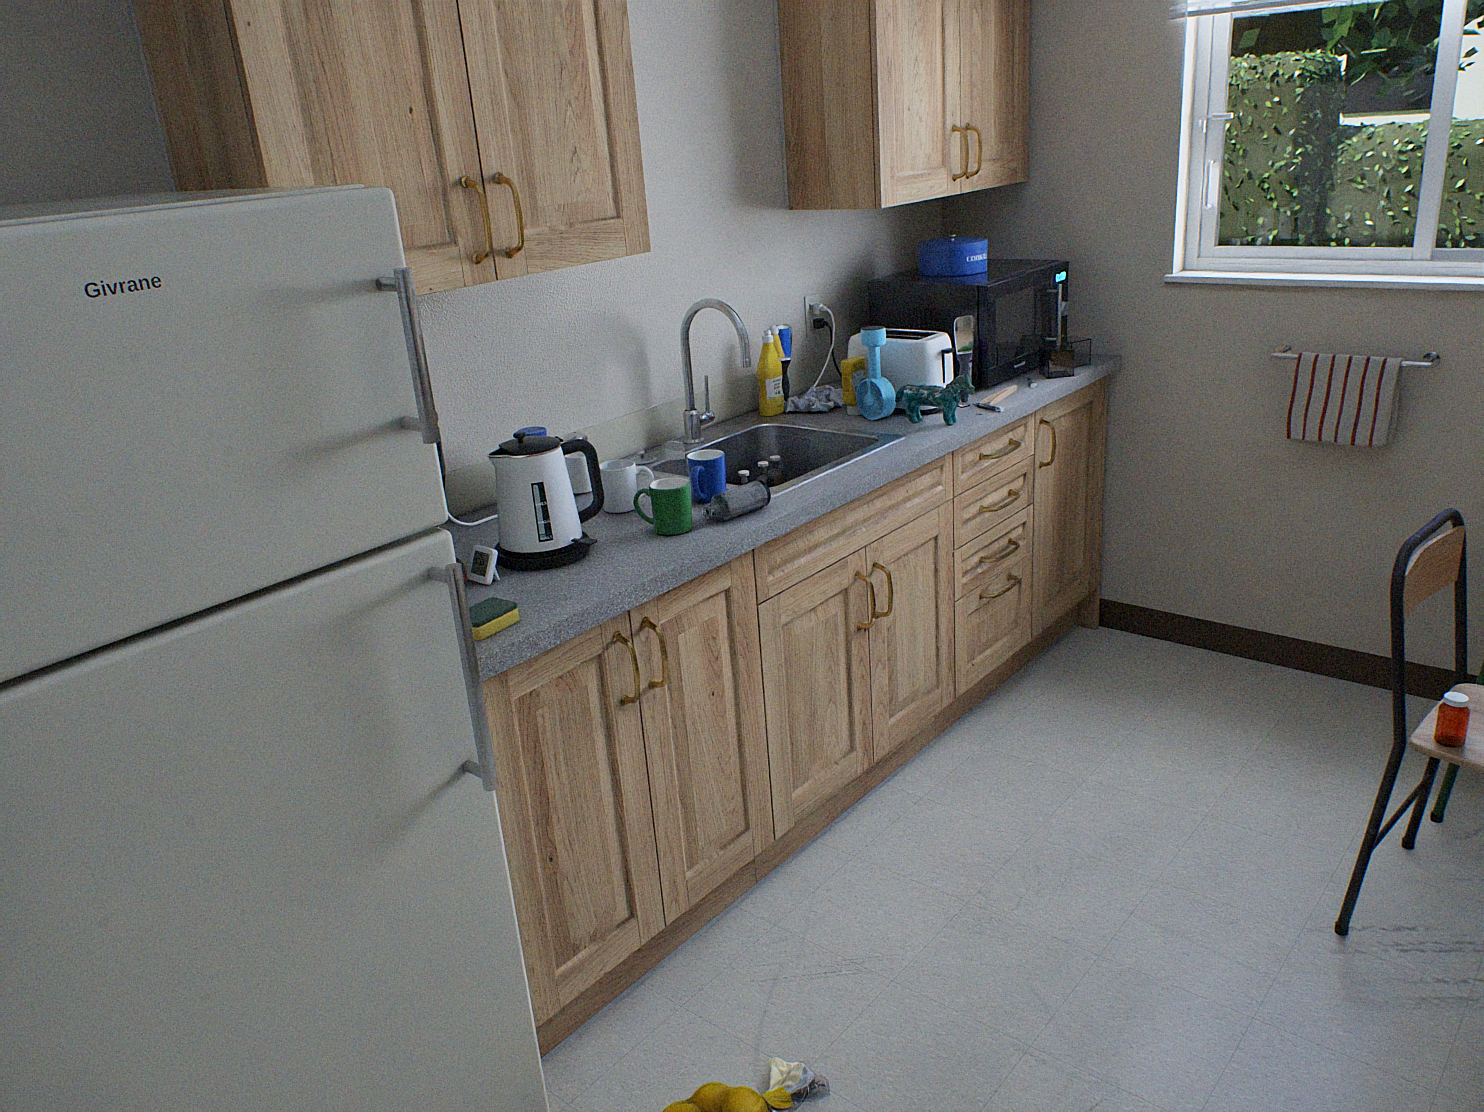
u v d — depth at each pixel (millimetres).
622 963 2357
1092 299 3527
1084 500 3578
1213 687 3412
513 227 2093
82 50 1795
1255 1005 2231
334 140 1807
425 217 1953
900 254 3617
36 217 1202
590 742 2082
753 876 2664
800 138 3048
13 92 1735
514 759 1947
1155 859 2674
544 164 2124
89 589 1241
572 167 2174
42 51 1755
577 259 2221
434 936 1691
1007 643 3331
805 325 3310
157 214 1231
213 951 1425
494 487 2548
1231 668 3514
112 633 1267
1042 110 3444
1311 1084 2047
